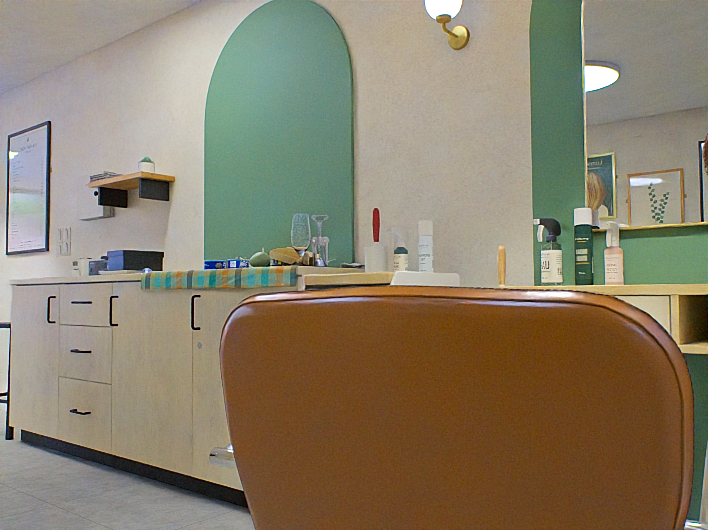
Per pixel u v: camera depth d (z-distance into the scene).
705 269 1.823
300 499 0.694
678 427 0.526
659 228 1.902
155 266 3.115
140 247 3.637
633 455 0.532
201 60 3.338
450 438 0.587
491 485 0.576
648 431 0.528
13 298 3.677
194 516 2.396
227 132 3.158
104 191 3.623
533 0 2.173
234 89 3.134
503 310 0.557
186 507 2.498
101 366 3.064
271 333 0.692
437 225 2.408
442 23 2.290
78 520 2.361
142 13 3.502
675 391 0.524
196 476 2.589
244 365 0.731
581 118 2.059
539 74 2.152
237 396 0.749
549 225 2.027
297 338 0.668
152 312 2.814
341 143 2.692
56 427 3.319
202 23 3.342
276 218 2.923
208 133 3.251
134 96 3.722
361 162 2.647
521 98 2.212
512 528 0.573
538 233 2.021
